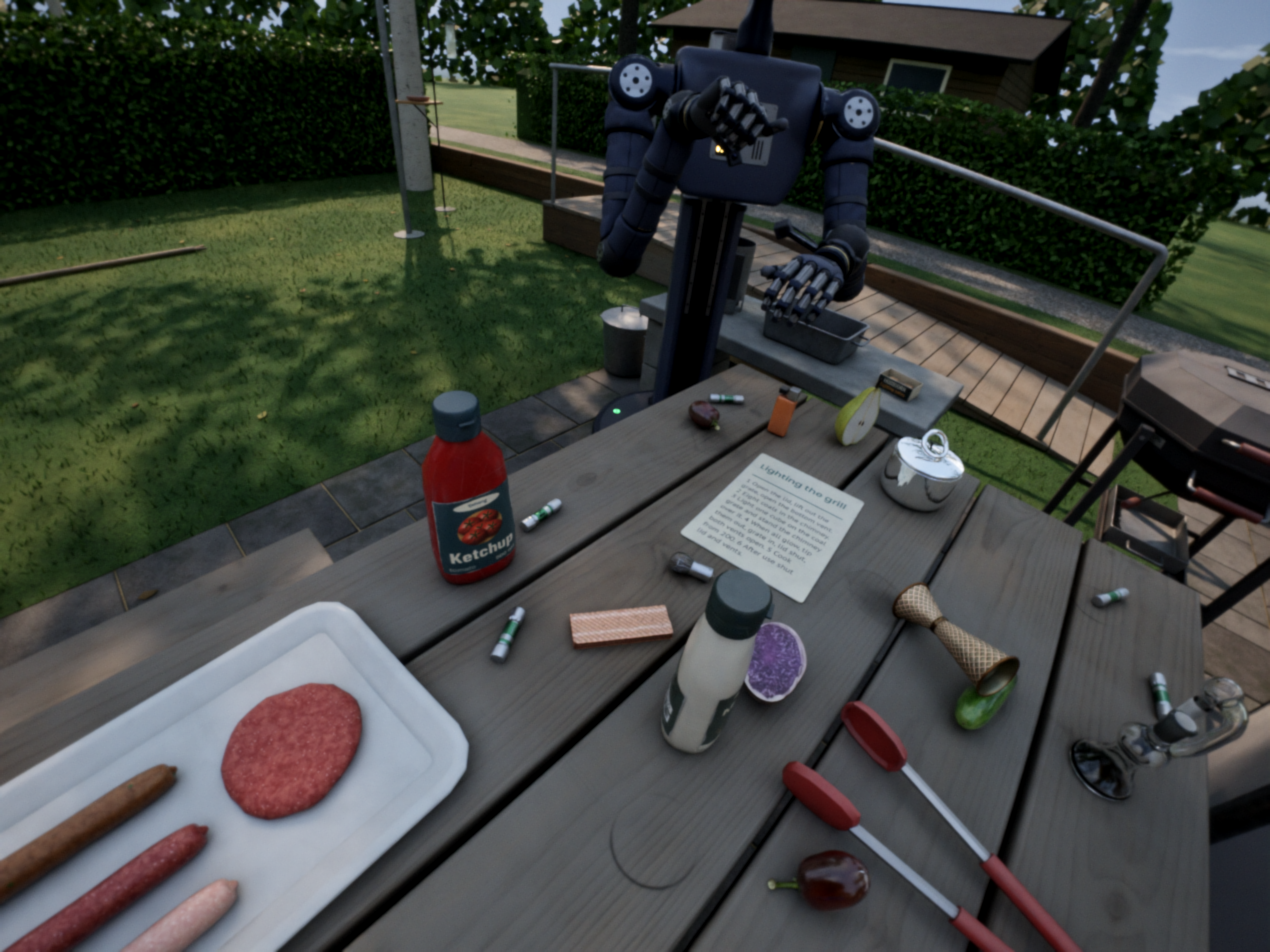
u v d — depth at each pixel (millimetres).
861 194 1001
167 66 4091
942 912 302
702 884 320
